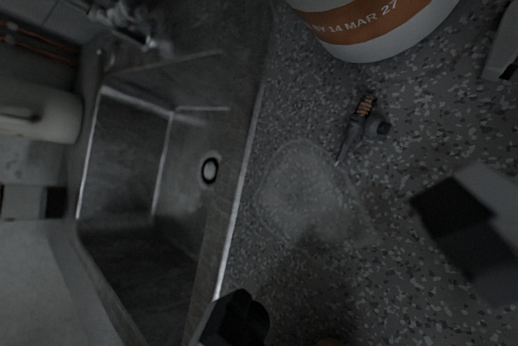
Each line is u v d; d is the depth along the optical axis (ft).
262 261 0.639
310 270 0.548
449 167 0.404
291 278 0.578
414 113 0.446
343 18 0.376
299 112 0.611
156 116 2.059
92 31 1.913
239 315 0.245
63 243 1.994
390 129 0.469
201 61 0.979
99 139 1.802
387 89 0.480
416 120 0.442
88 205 1.835
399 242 0.441
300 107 0.610
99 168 1.838
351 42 0.436
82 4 1.001
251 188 0.691
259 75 0.697
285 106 0.641
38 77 2.169
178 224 1.907
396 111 0.466
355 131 0.483
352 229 0.497
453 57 0.416
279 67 0.668
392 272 0.443
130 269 1.468
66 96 1.931
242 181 0.713
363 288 0.472
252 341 0.233
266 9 0.710
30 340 2.519
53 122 1.842
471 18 0.405
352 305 0.482
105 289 1.296
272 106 0.671
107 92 1.770
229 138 0.763
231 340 0.219
